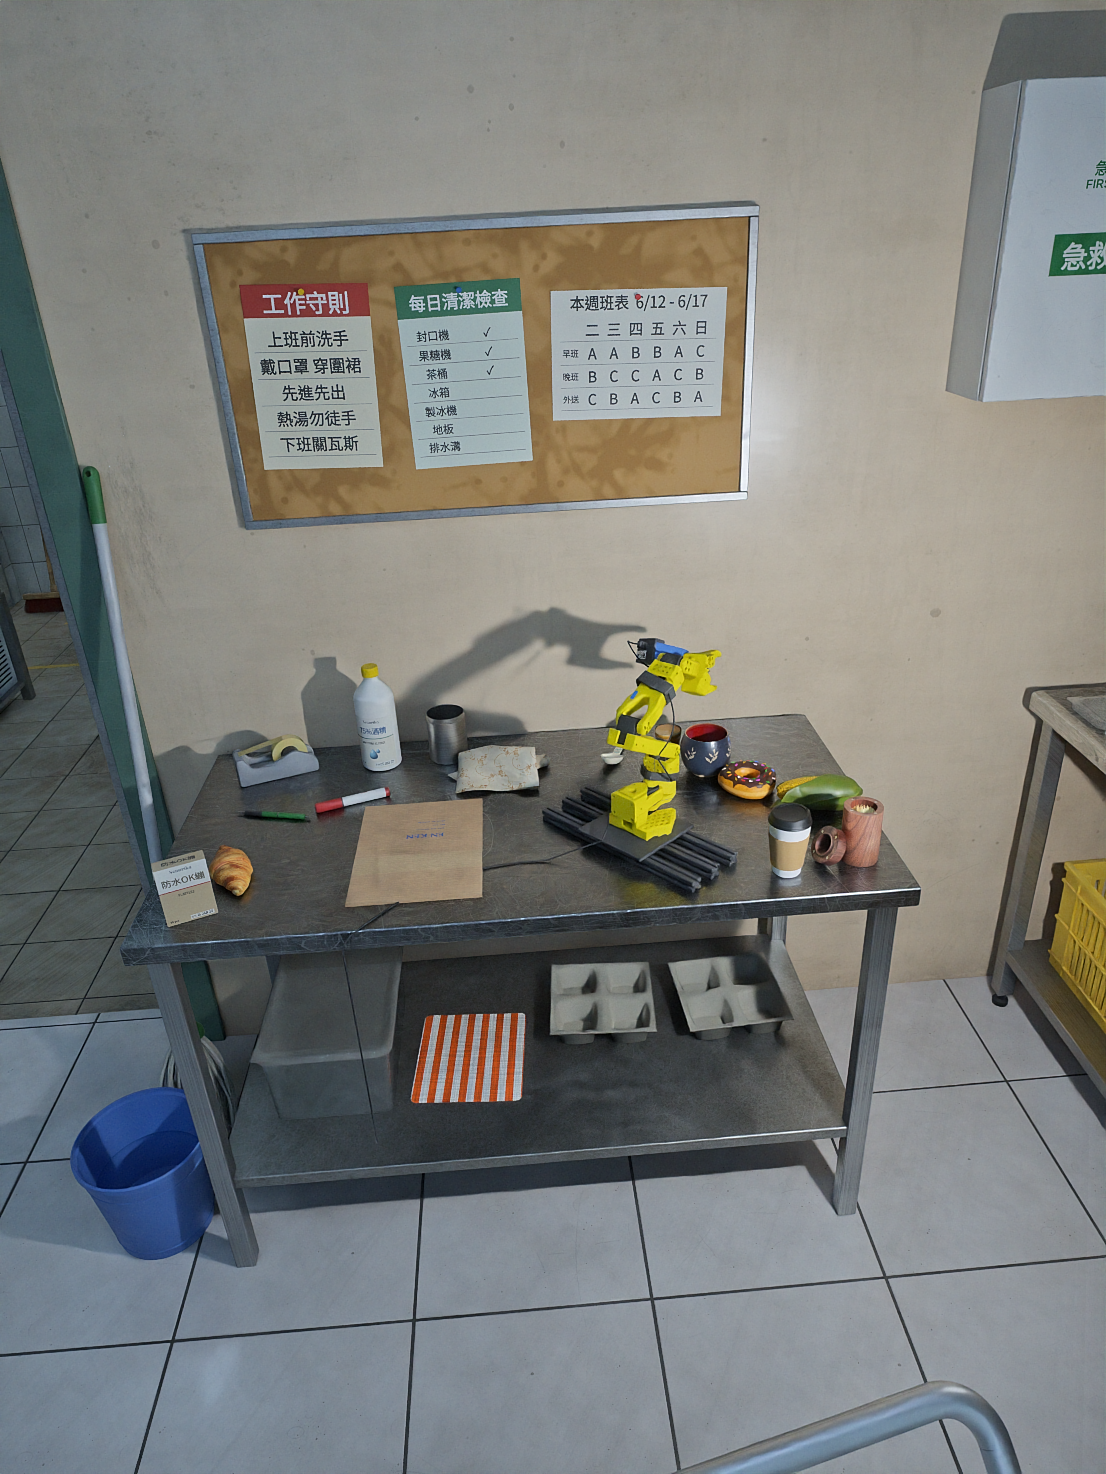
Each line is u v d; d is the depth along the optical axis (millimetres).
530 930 1491
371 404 1732
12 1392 1640
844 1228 1843
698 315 1702
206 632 1914
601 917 1489
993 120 1559
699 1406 1574
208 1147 1681
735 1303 1723
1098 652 2056
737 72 1556
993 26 1549
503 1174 1985
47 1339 1719
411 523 1844
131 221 1595
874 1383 1593
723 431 1793
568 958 2221
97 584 1842
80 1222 1927
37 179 1560
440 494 1812
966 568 1954
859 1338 1659
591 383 1741
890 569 1945
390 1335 1700
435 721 1885
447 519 1845
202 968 2254
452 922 1479
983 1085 2130
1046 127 1485
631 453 1800
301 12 1485
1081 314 1610
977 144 1614
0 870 3061
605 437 1785
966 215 1669
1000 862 2283
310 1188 1975
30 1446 1563
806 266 1689
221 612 1898
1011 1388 1576
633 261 1658
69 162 1553
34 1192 1994
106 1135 1888
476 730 2045
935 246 1688
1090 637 2039
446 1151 1764
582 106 1563
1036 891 2328
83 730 3944
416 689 1996
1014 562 1955
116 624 1816
